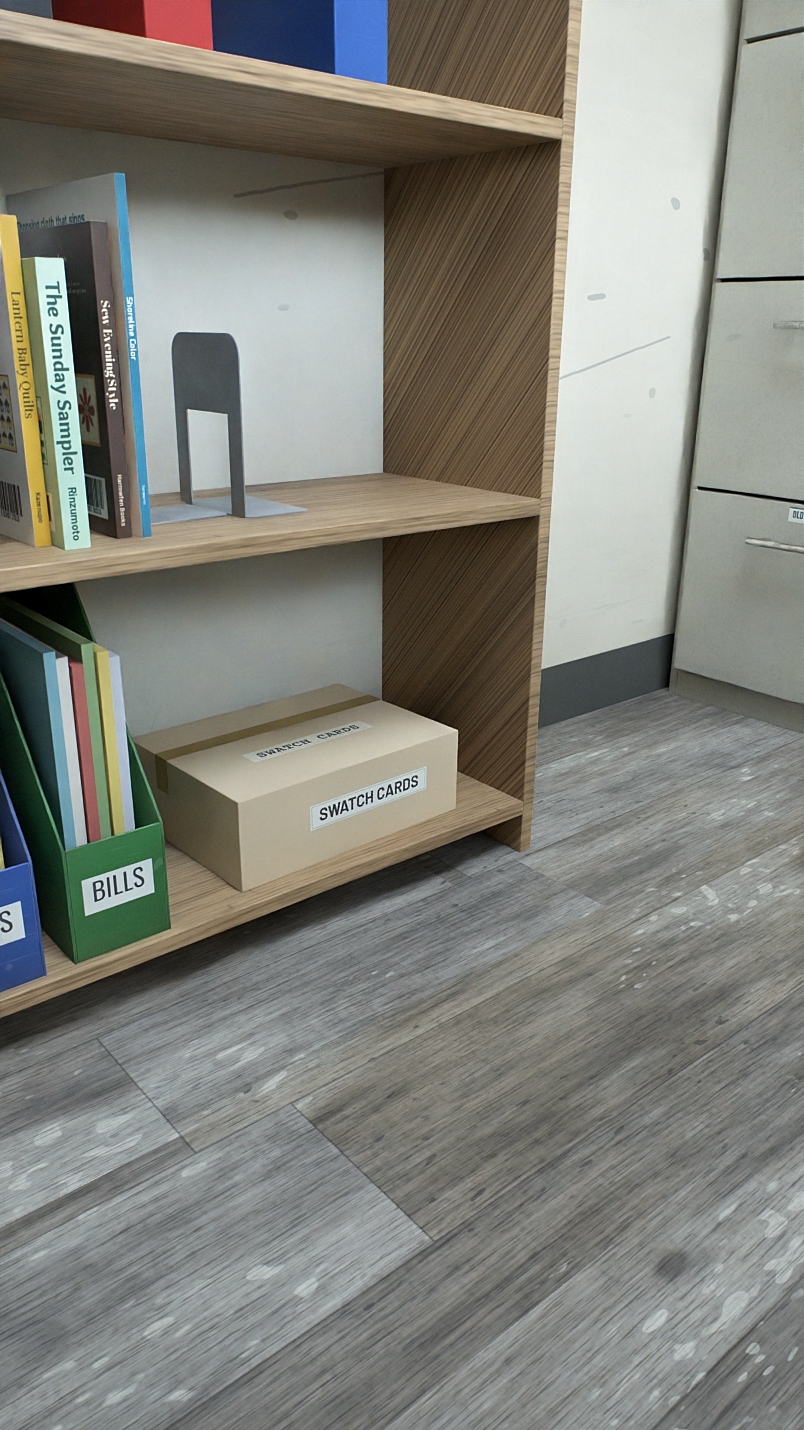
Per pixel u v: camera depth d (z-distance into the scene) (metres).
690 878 1.217
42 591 1.032
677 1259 0.717
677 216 1.546
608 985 1.016
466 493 1.150
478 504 1.079
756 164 1.496
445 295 1.162
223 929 1.002
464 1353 0.649
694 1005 0.988
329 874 1.075
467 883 1.200
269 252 1.129
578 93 1.358
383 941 1.085
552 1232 0.737
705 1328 0.667
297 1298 0.684
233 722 1.204
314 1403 0.618
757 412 1.579
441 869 1.231
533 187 1.036
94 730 0.899
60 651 0.909
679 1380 0.634
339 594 1.323
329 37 0.829
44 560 0.798
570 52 0.974
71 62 0.726
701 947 1.081
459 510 1.048
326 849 1.099
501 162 1.060
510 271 1.083
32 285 0.771
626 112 1.422
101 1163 0.793
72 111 0.893
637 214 1.491
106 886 0.915
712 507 1.676
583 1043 0.933
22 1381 0.628
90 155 0.983
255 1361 0.642
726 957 1.064
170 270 1.064
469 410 1.173
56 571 0.796
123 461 0.864
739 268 1.551
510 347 1.106
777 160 1.472
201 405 0.995
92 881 0.904
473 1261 0.713
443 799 1.205
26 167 0.951
